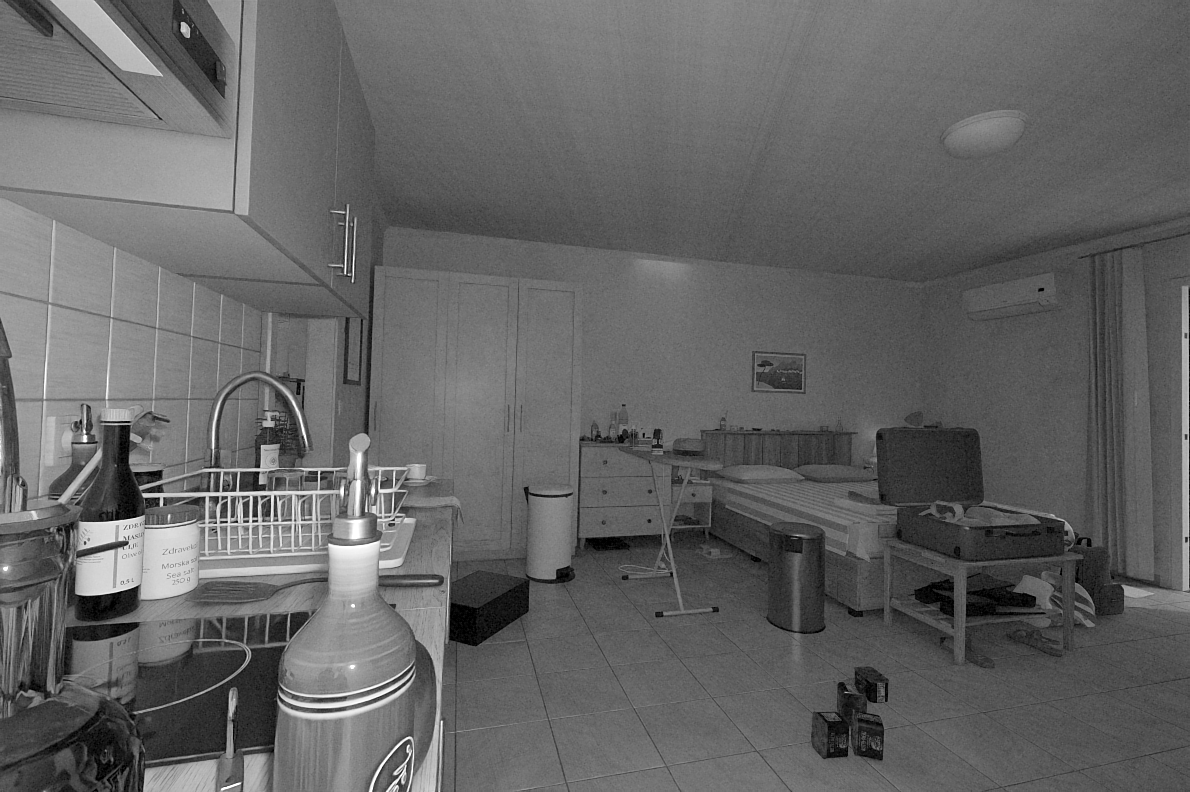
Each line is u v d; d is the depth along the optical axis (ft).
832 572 10.413
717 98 7.696
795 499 12.486
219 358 4.674
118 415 2.188
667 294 16.067
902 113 7.961
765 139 8.843
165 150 2.449
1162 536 12.086
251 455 5.474
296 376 9.676
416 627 2.144
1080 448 13.733
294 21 3.115
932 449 10.276
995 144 8.131
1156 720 6.747
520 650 8.186
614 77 7.263
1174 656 8.564
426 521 3.982
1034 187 10.447
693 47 6.611
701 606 10.161
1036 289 14.287
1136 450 12.599
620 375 15.622
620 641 8.584
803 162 9.637
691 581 11.581
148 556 2.341
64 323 2.835
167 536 2.372
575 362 13.253
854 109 7.888
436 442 12.335
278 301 4.964
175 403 3.973
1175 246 12.028
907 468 10.070
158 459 3.770
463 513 12.493
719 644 8.568
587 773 5.516
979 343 16.499
